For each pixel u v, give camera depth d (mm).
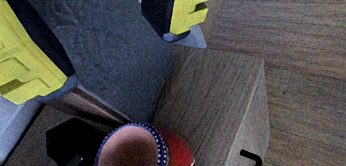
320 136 835
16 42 54
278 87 986
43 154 461
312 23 1080
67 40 230
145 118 371
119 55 301
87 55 254
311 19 1093
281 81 995
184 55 455
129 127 280
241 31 1211
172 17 82
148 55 359
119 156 279
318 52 998
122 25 299
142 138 278
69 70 73
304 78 964
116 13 287
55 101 360
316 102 899
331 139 818
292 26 1112
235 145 346
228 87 384
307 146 835
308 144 837
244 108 356
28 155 475
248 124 397
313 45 1023
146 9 91
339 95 881
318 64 972
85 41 250
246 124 382
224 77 397
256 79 374
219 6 1353
